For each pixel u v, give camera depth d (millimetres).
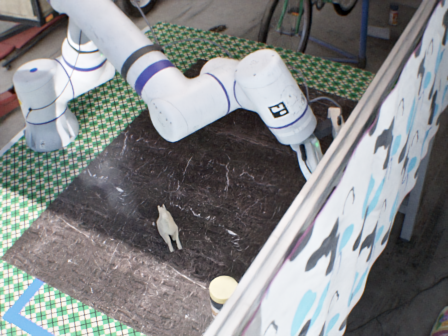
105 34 1219
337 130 1196
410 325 2359
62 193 1843
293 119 1161
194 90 1165
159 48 1213
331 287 1117
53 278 1626
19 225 1771
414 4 4170
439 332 2096
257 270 765
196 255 1641
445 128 3147
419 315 2386
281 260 777
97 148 1971
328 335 1346
